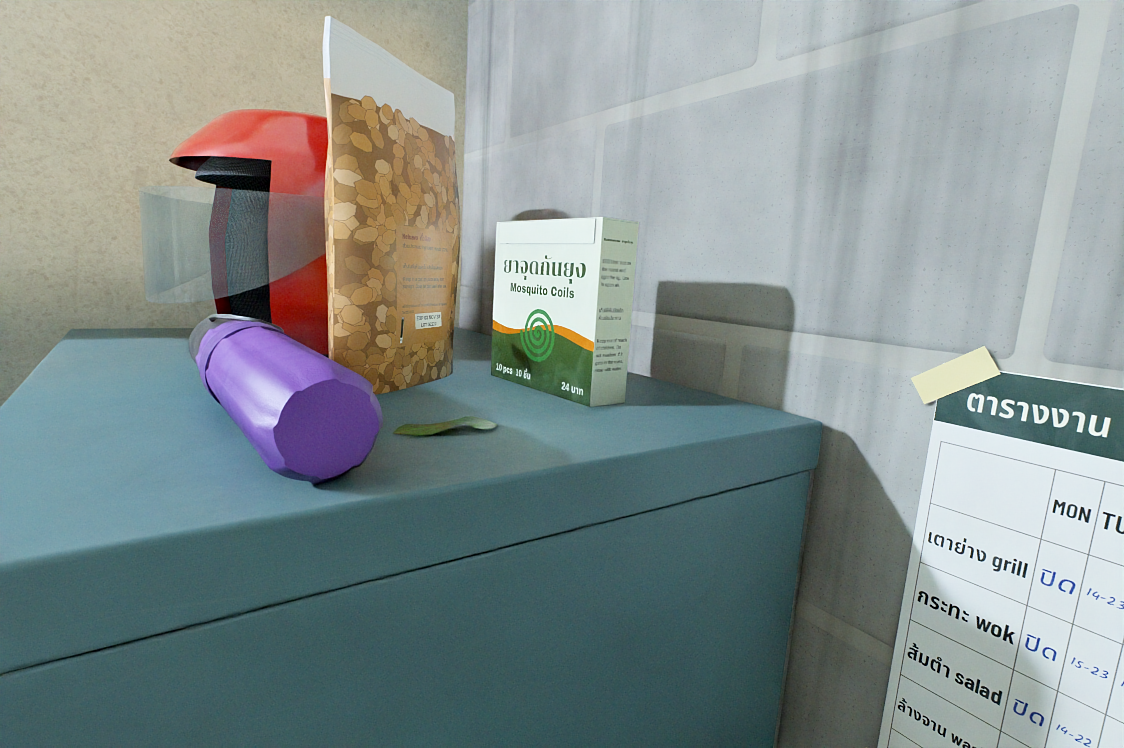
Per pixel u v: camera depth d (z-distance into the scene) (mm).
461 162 879
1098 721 306
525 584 278
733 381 492
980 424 344
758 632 403
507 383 472
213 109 694
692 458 332
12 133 601
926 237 366
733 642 388
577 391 415
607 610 313
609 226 389
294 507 216
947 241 356
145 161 666
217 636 203
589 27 624
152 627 192
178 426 306
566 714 309
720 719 395
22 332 631
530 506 272
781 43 441
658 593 335
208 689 205
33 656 175
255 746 218
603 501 298
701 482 340
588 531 296
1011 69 326
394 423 336
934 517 367
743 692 406
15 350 631
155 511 206
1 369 627
